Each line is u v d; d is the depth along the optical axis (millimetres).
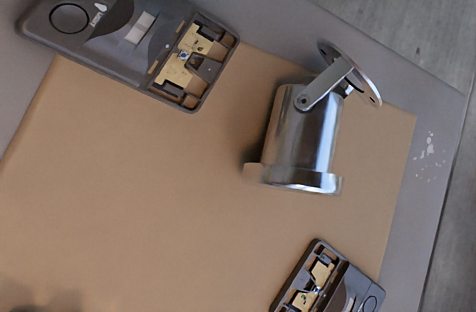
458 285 1779
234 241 340
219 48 333
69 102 264
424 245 511
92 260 272
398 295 477
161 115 302
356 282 413
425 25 1645
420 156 508
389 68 471
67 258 263
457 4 1801
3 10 243
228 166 338
